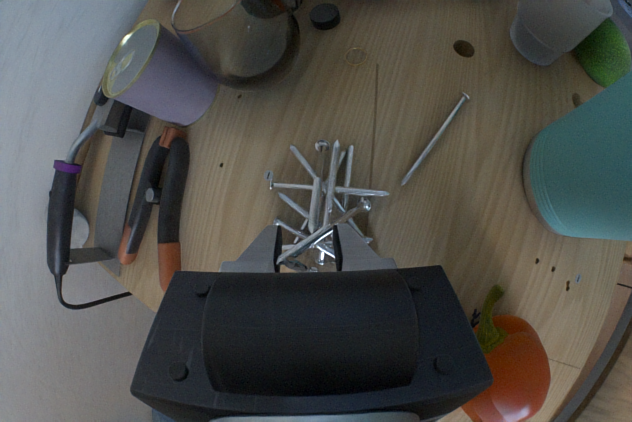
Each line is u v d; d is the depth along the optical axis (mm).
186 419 60
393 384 56
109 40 268
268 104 212
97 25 231
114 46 284
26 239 225
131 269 248
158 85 160
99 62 272
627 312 170
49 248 170
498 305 163
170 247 211
